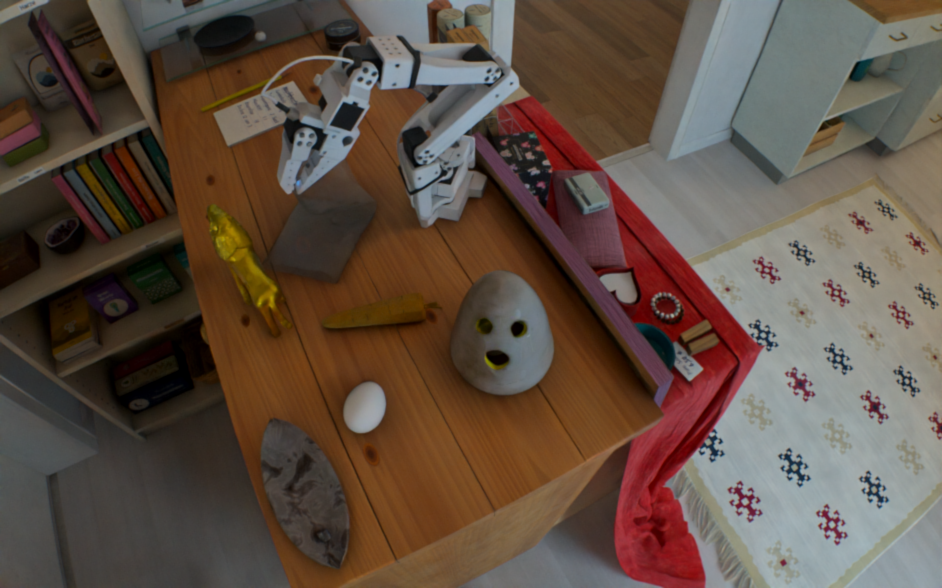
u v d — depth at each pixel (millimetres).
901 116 2172
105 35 703
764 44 1965
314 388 578
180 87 886
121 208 1022
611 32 2897
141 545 1430
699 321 828
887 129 2273
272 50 939
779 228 2102
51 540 1388
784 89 1961
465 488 522
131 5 887
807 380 1730
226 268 664
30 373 1370
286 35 968
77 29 813
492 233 693
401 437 550
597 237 881
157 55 955
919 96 2041
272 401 568
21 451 1367
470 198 725
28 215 1074
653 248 901
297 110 495
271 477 514
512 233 693
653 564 1429
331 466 521
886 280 1966
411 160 602
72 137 840
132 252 1058
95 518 1463
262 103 841
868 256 2032
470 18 869
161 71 920
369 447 543
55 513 1458
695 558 1433
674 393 760
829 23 1639
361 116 497
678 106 2080
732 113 2273
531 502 688
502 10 1318
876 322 1857
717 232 2087
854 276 1974
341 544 483
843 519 1467
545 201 933
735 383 832
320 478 518
